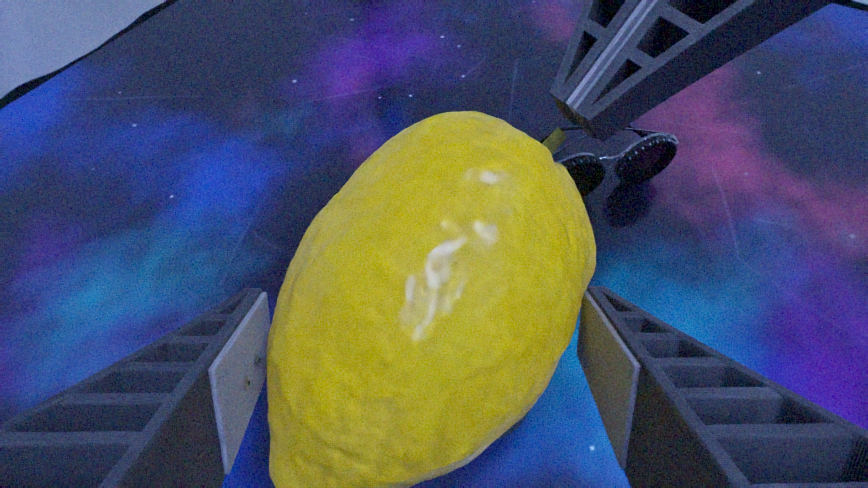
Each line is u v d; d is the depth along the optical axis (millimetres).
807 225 487
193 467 93
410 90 611
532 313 114
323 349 111
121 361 99
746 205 502
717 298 444
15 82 625
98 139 572
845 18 679
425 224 110
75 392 90
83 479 80
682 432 84
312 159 548
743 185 517
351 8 714
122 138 572
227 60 651
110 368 97
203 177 536
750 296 445
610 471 366
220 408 102
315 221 130
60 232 498
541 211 117
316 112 591
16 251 486
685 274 458
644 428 99
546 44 658
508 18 693
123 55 661
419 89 612
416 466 115
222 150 559
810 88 600
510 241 112
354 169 539
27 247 489
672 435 88
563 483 362
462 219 111
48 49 630
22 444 78
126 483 72
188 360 108
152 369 97
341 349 109
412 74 628
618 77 123
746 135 557
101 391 94
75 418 88
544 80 617
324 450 112
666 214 497
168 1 1308
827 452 82
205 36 682
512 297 111
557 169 128
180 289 459
